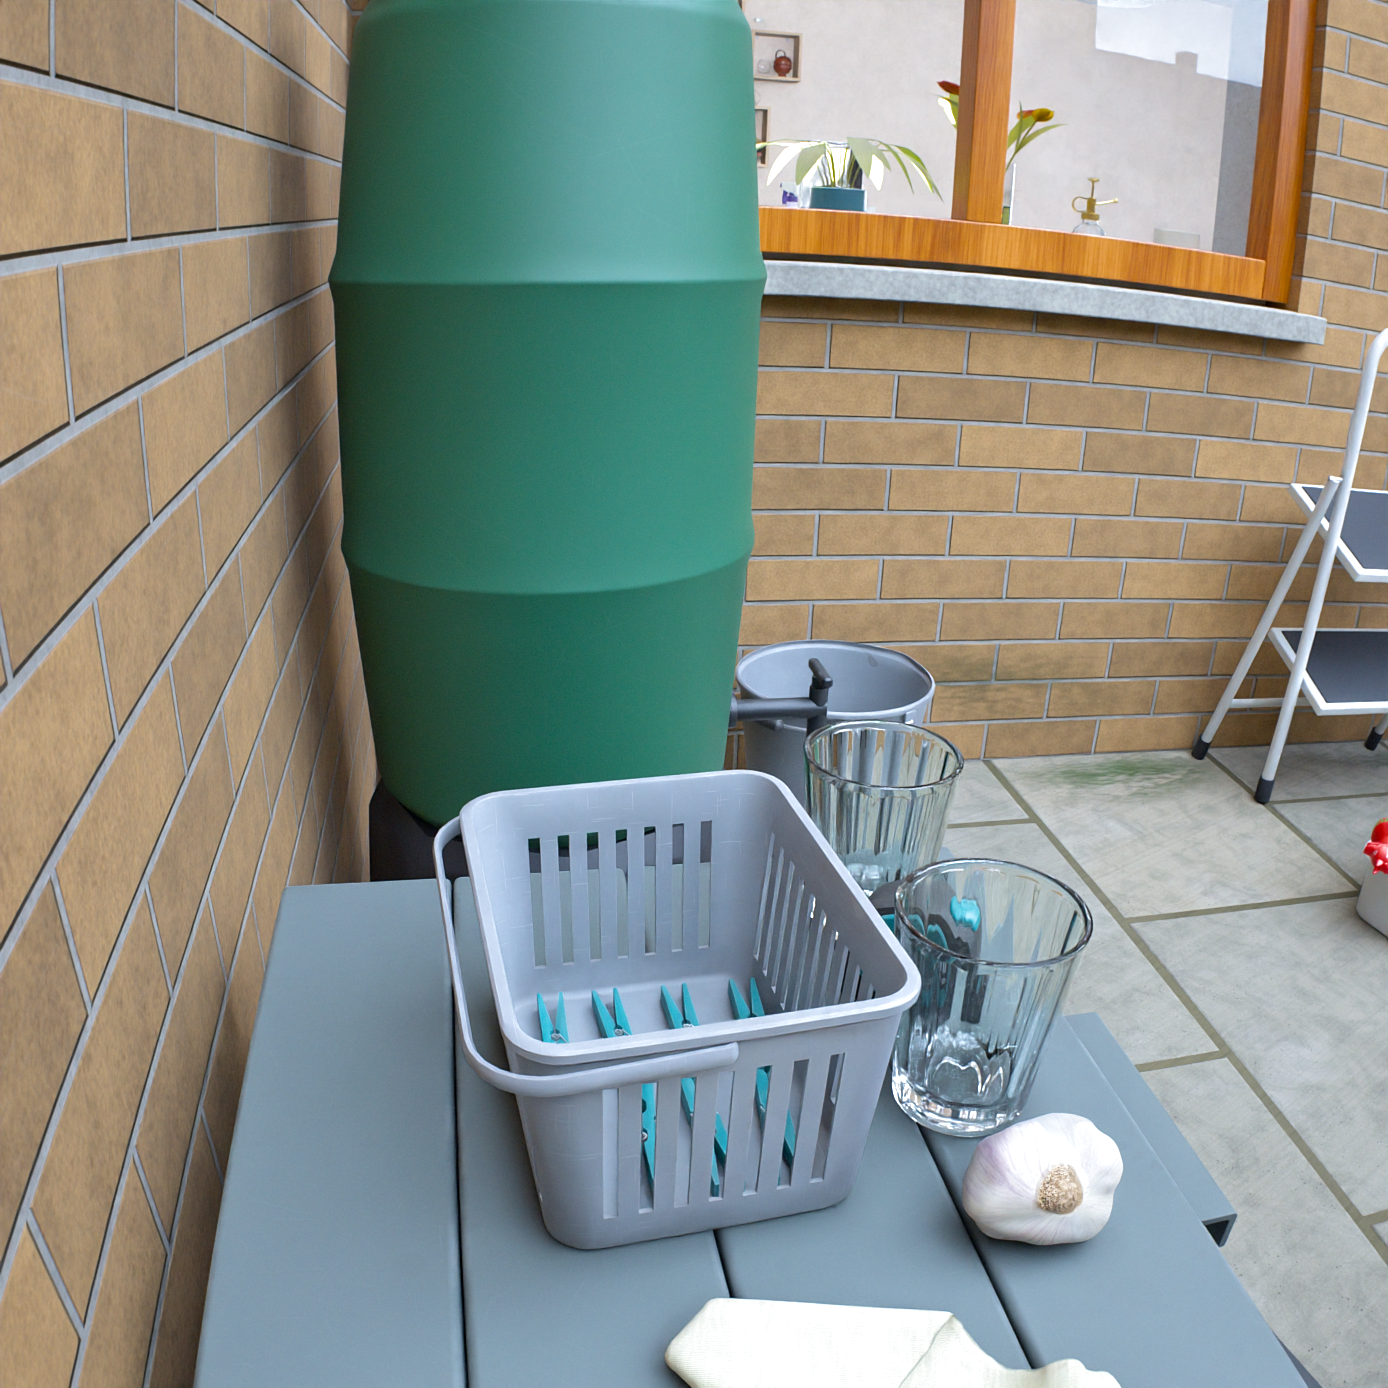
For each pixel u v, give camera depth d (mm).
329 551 1346
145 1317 477
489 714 1055
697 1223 478
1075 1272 465
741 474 1079
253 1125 524
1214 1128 1276
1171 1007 1485
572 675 1040
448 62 821
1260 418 1923
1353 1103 1306
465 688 1047
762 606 1918
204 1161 622
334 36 1243
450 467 954
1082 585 2007
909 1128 546
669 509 1007
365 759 1682
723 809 607
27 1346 344
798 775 1695
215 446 745
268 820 912
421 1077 564
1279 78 1689
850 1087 459
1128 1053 1401
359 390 978
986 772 2088
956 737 2095
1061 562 1980
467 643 1024
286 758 1011
